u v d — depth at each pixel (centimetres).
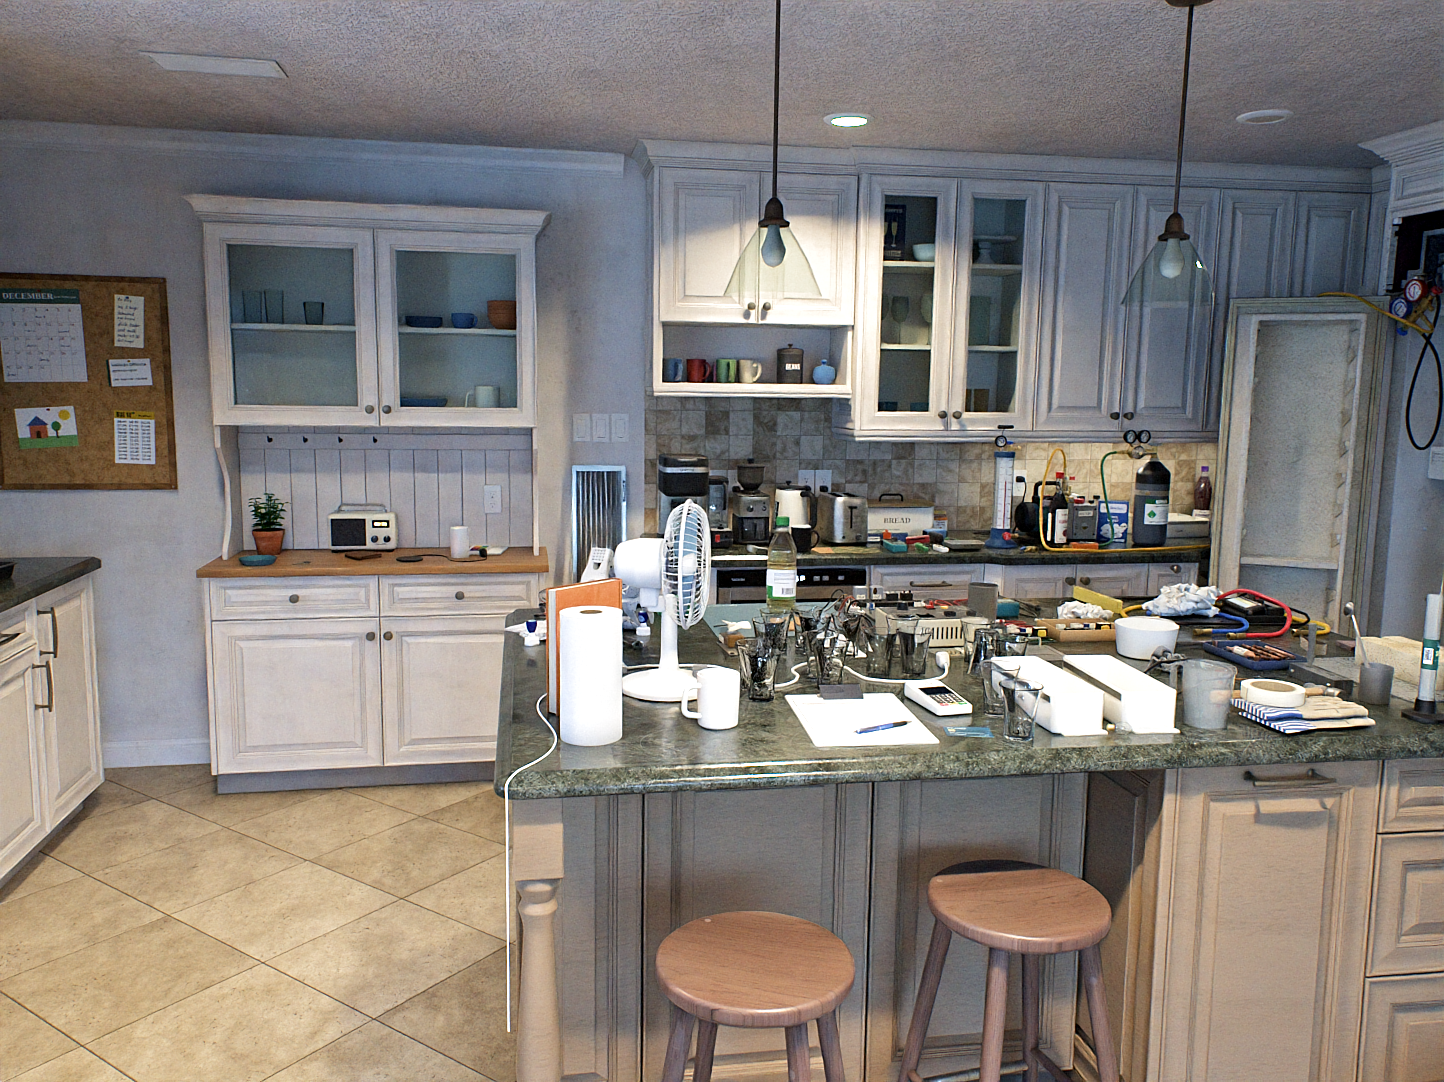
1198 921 213.5
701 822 222.6
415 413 424.6
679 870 224.4
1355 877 218.2
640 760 193.2
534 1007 194.2
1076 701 210.7
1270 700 219.9
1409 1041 225.0
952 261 446.9
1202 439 476.1
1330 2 265.8
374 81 345.6
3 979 295.7
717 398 472.7
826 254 443.2
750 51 307.4
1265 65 317.5
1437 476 417.7
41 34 306.0
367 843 380.6
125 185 425.1
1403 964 222.7
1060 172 447.2
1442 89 343.1
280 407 416.7
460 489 459.2
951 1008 237.6
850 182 441.3
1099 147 427.4
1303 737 211.8
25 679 347.5
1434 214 403.3
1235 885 213.7
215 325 409.2
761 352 472.2
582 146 436.4
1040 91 346.4
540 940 193.5
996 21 280.1
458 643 424.1
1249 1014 218.0
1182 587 329.6
